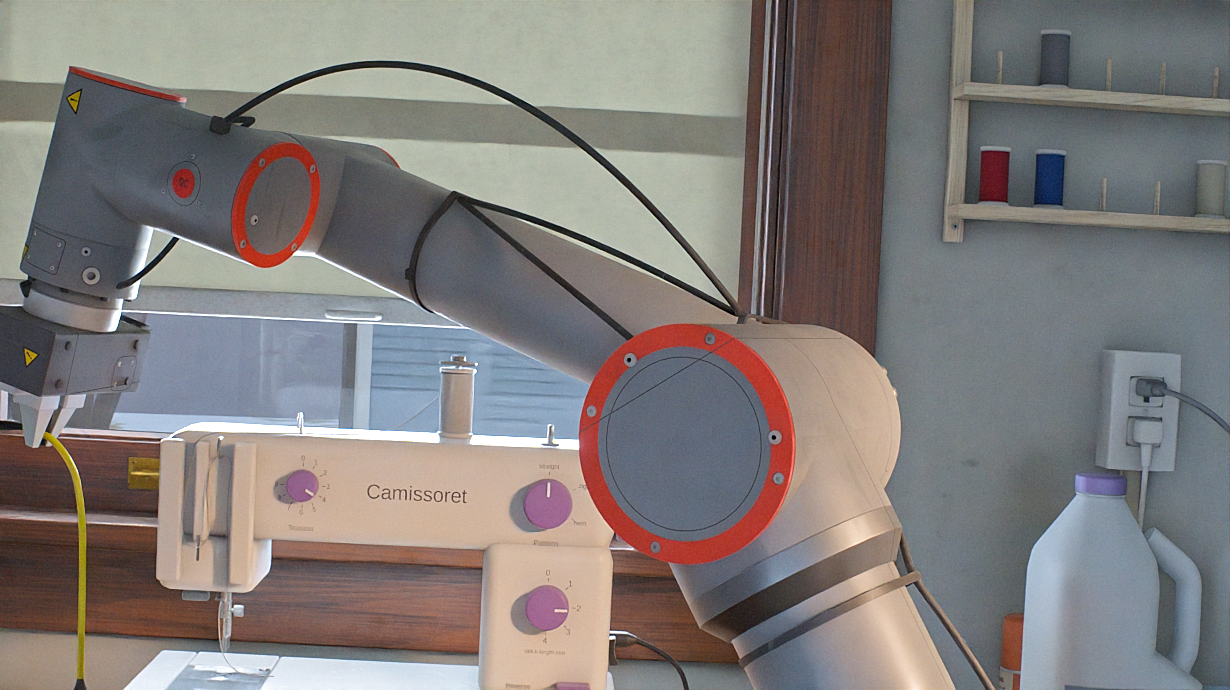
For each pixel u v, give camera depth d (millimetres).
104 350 1213
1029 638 1599
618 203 1820
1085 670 1527
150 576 1783
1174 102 1761
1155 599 1537
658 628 1805
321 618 1792
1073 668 1531
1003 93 1754
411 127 1809
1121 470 1829
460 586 1796
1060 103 1783
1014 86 1755
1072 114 1824
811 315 1801
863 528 895
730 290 1827
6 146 1793
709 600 905
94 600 1782
